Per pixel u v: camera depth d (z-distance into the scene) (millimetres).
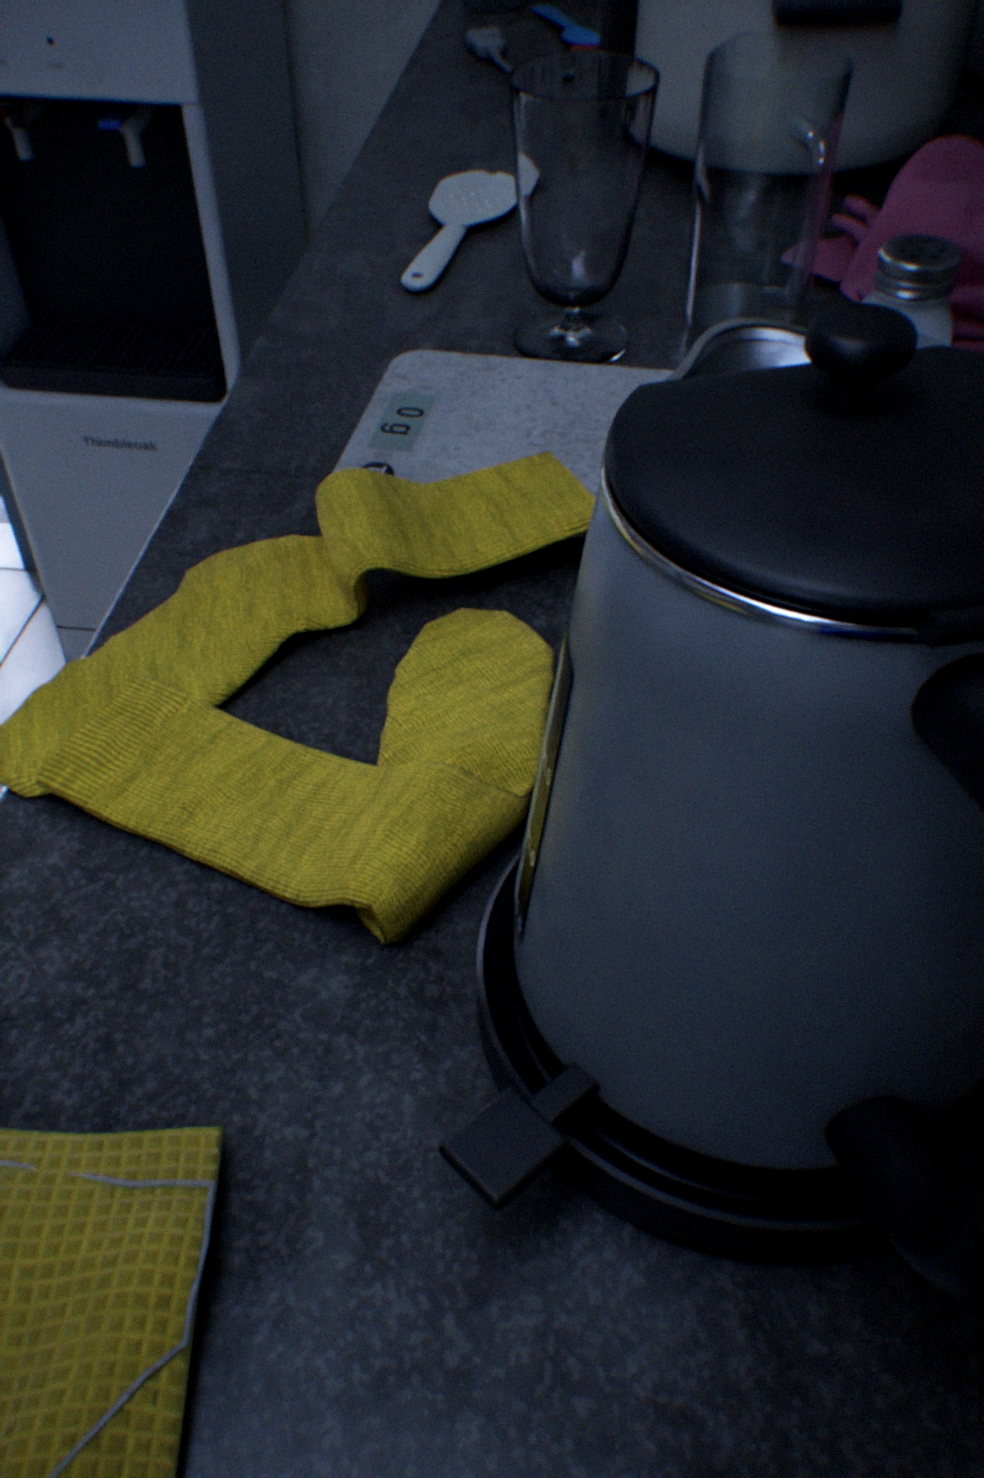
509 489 638
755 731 281
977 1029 350
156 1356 353
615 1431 350
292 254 1603
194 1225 375
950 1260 296
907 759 277
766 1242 372
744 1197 381
